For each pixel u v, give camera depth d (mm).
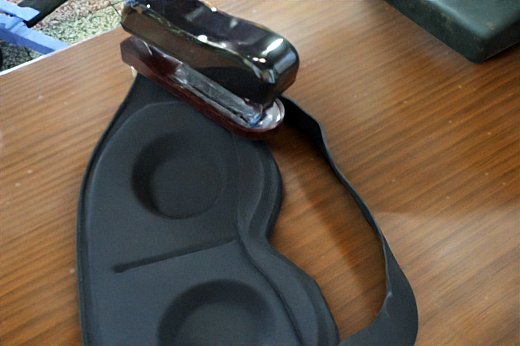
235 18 284
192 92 310
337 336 244
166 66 319
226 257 273
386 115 345
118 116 321
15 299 285
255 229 282
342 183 316
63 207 317
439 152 325
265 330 253
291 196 312
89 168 308
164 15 286
